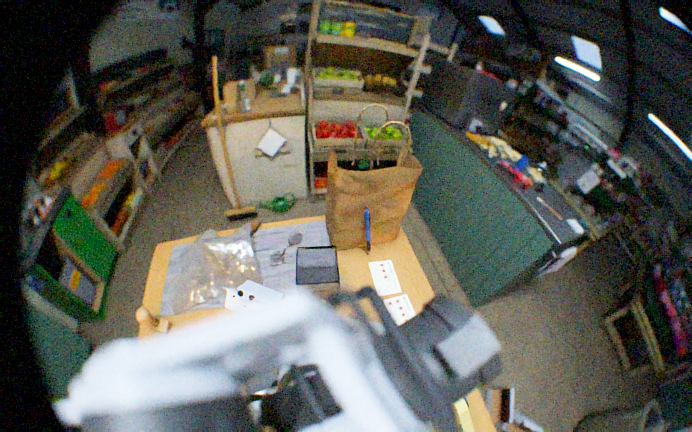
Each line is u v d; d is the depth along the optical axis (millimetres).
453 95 1317
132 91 823
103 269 662
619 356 1441
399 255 507
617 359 1461
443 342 78
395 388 79
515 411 1014
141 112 1031
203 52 2094
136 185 1140
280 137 1239
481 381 85
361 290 103
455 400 82
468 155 1310
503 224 1163
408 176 362
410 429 64
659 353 852
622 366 1404
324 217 526
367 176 326
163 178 1563
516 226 1076
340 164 1879
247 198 1548
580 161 4197
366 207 381
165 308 277
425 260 1709
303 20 4445
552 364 1336
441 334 90
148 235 1145
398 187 375
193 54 1756
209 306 319
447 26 5938
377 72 1523
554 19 2338
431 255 1757
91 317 480
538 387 1196
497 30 5124
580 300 1896
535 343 1439
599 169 1716
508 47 4949
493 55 5740
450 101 1367
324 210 1792
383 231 481
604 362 1413
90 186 517
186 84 2143
